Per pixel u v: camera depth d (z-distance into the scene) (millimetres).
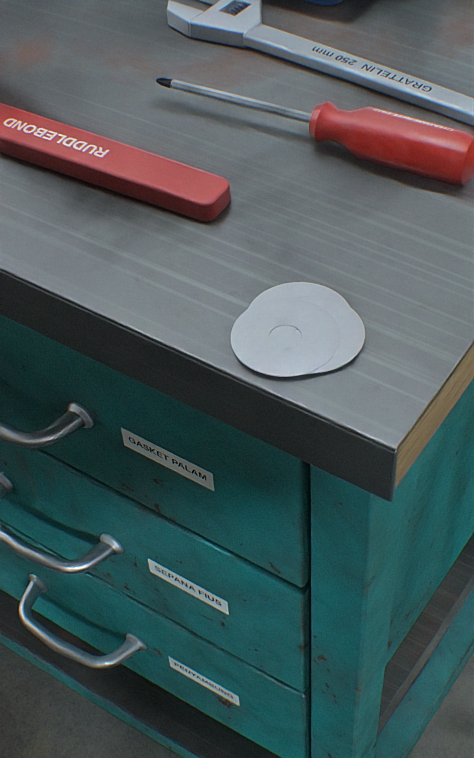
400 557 913
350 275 577
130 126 675
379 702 855
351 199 618
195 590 831
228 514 727
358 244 593
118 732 1326
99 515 843
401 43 723
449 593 1199
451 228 598
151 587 876
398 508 665
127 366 586
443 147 604
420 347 542
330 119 633
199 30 731
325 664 780
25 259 599
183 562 813
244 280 579
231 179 635
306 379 532
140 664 1009
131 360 580
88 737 1323
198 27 729
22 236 612
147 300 573
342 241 595
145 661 996
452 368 532
